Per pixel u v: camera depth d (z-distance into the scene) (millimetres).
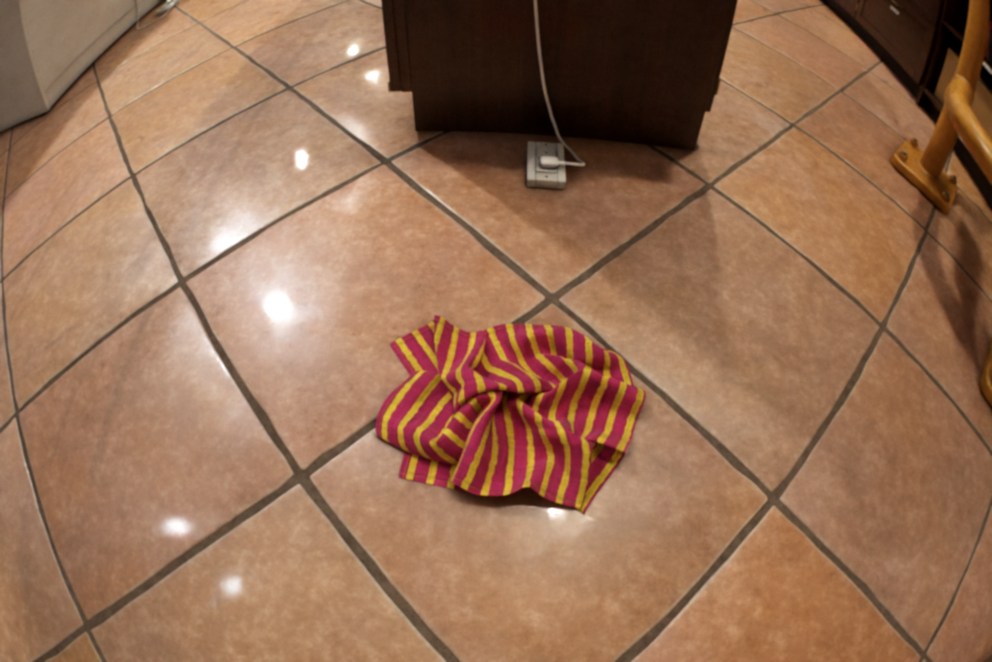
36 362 798
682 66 933
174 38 1570
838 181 1085
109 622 559
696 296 881
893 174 1133
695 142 1083
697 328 846
